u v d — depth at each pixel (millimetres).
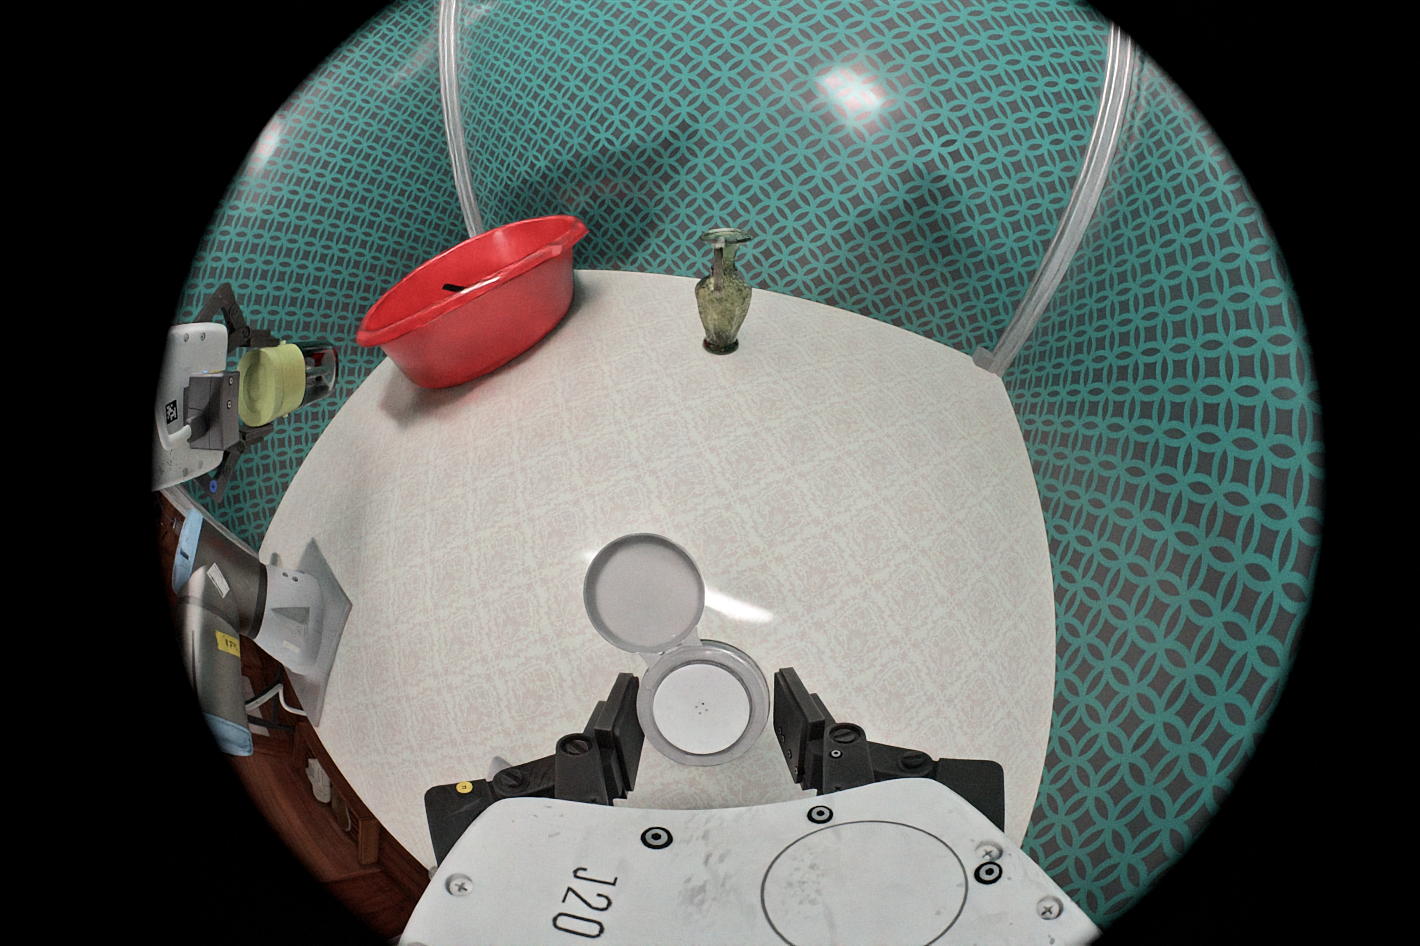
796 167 330
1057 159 158
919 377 410
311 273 155
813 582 247
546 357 384
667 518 270
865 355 424
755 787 159
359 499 239
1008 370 425
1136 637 113
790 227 410
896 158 275
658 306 462
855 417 352
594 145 336
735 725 88
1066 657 186
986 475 321
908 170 283
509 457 292
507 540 244
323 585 162
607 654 205
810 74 206
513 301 307
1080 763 101
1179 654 62
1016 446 356
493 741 150
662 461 302
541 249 289
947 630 225
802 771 76
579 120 294
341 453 271
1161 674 71
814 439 329
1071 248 231
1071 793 87
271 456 169
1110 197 128
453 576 218
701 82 240
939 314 438
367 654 152
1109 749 82
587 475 287
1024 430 366
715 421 333
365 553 206
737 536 266
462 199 394
